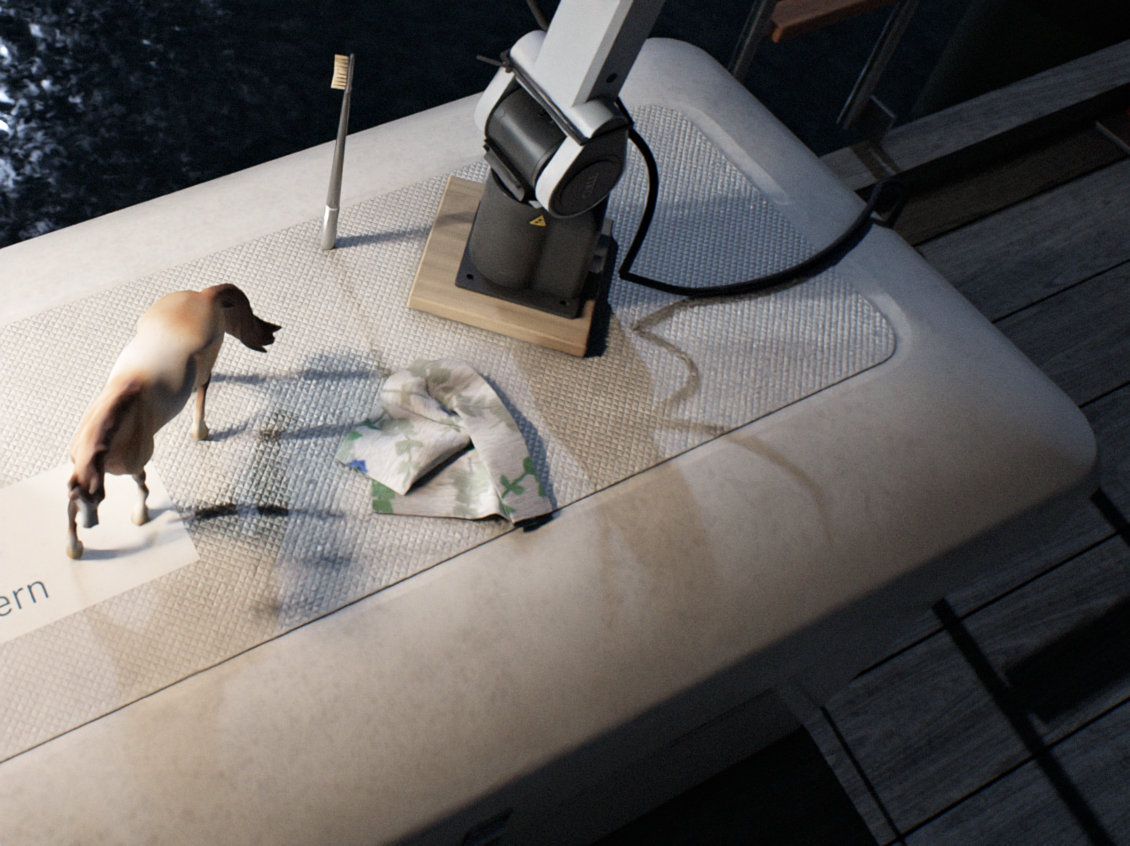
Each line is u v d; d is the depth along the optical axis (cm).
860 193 188.1
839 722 143.4
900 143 193.2
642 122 114.0
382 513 88.2
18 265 102.1
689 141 112.7
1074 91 202.2
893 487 93.7
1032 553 157.8
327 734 79.6
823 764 140.3
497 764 82.7
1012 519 97.1
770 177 110.4
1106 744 142.9
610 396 95.1
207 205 106.9
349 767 79.8
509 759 83.0
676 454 92.1
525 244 95.5
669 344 98.4
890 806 137.7
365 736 80.3
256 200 107.1
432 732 81.6
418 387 92.9
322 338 97.5
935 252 188.8
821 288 102.5
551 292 98.6
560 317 97.9
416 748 81.2
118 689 79.7
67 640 81.6
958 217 193.5
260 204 106.7
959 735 143.0
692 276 102.8
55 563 84.8
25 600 83.1
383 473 89.6
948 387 97.4
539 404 94.4
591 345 98.0
